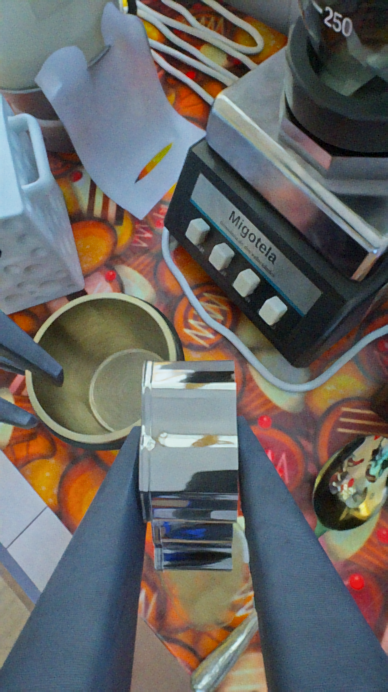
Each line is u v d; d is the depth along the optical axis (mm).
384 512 319
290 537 96
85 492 348
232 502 115
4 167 297
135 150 434
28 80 347
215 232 337
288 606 82
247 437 129
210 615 312
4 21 309
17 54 327
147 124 434
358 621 78
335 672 71
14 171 298
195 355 371
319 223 272
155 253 404
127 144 428
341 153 249
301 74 234
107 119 401
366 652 73
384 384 346
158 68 471
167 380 122
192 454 116
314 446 338
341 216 259
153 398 120
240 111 287
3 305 386
